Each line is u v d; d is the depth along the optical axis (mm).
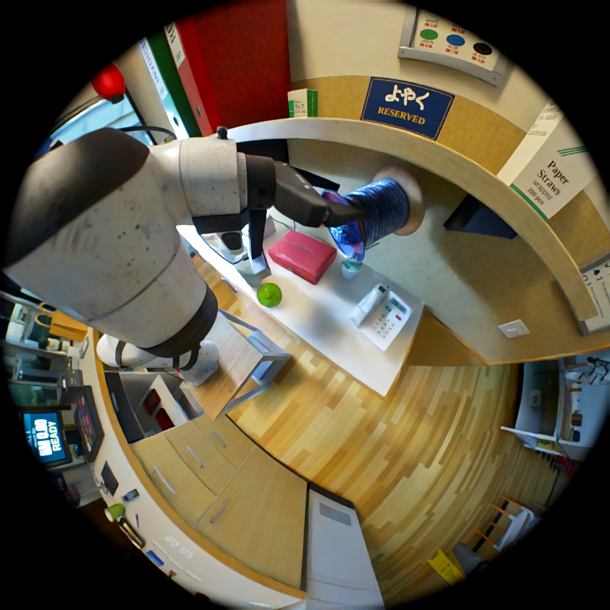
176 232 64
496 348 341
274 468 714
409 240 363
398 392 1106
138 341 59
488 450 654
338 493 718
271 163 98
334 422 1021
